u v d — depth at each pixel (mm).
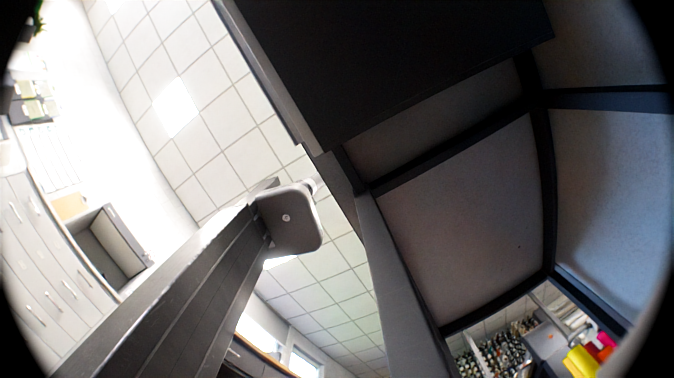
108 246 1289
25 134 850
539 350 1164
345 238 2758
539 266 746
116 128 1927
